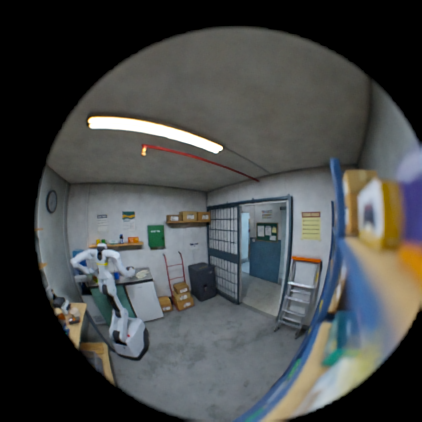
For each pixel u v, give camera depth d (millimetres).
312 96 310
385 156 243
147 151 851
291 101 402
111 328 536
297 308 1446
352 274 94
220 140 902
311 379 90
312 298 1309
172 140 795
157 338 1032
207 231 2829
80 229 842
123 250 1526
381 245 113
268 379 541
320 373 97
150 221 1943
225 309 2091
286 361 773
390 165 223
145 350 711
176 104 415
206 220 2608
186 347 1028
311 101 351
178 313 1786
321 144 768
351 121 349
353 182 397
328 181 1175
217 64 184
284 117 563
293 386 87
